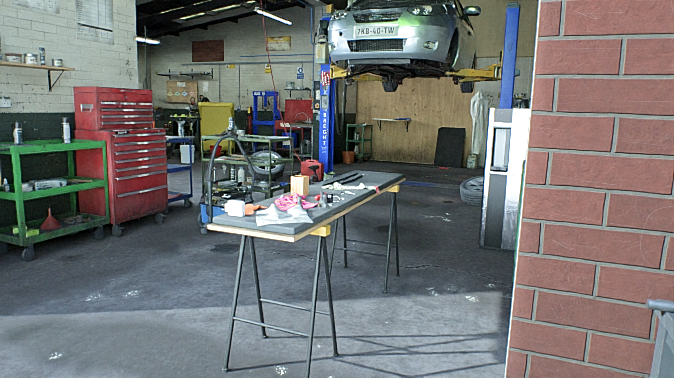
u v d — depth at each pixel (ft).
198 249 12.489
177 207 17.591
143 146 13.910
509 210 12.638
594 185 2.944
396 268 10.779
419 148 34.652
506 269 11.492
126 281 10.065
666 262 2.842
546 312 3.169
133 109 13.945
